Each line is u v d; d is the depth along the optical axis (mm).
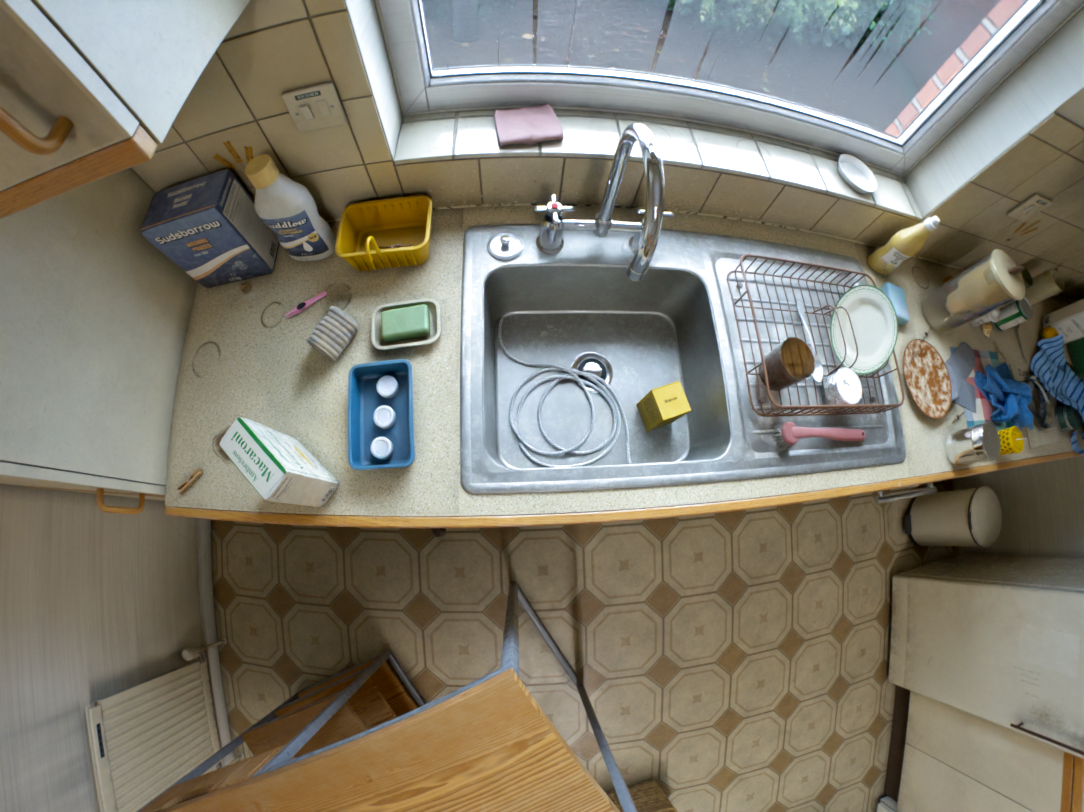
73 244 421
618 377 925
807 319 794
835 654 1479
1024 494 1205
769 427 741
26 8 109
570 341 938
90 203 438
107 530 949
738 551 1575
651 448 896
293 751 658
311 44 398
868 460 727
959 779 926
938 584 1228
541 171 719
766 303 796
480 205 808
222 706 1328
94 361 493
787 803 1319
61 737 618
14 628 579
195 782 591
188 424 703
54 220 378
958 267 858
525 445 881
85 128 188
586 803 523
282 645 1436
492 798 522
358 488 694
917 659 1262
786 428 702
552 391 914
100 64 164
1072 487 981
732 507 705
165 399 686
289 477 521
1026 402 716
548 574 1543
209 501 675
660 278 828
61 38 133
